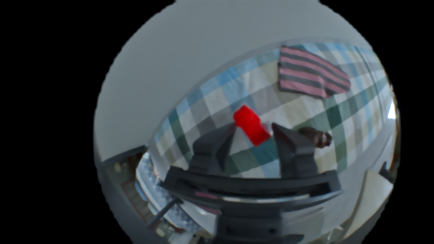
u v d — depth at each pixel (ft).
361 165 0.522
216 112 0.668
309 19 0.164
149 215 3.610
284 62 0.503
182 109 0.710
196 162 0.237
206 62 0.473
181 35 0.174
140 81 0.223
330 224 0.745
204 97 0.659
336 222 0.724
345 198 0.625
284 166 0.340
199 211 0.981
